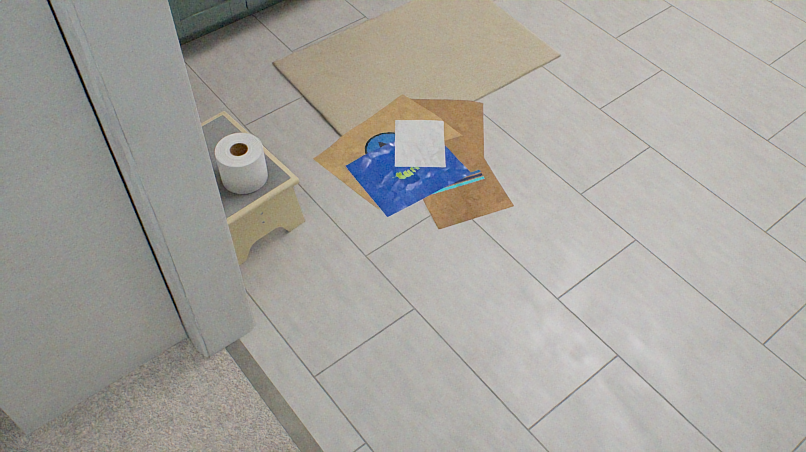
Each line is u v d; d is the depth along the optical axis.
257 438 1.677
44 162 1.238
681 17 2.653
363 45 2.511
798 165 2.226
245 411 1.715
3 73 1.094
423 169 2.177
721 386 1.780
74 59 1.230
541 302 1.913
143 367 1.777
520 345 1.835
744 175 2.197
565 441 1.688
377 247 2.007
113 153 1.405
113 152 1.284
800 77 2.470
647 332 1.866
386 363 1.798
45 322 1.479
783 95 2.414
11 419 1.691
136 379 1.758
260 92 2.368
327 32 2.558
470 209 2.093
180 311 1.674
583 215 2.091
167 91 1.206
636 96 2.395
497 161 2.209
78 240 1.397
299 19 2.598
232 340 1.816
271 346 1.819
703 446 1.688
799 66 2.504
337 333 1.845
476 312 1.890
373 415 1.716
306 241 2.014
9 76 1.103
